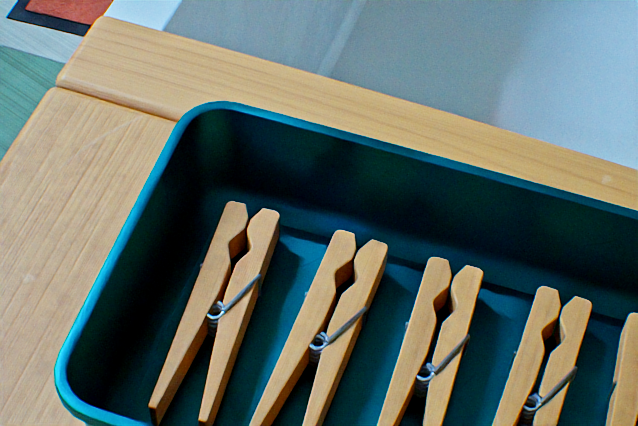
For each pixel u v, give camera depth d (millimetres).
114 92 418
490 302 372
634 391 340
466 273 362
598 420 349
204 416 330
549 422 333
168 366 338
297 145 370
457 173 359
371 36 804
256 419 330
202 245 379
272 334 361
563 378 341
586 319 354
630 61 803
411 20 815
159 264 363
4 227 381
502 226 368
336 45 795
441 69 789
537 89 783
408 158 361
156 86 420
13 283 369
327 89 423
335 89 423
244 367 354
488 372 357
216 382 336
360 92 422
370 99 421
